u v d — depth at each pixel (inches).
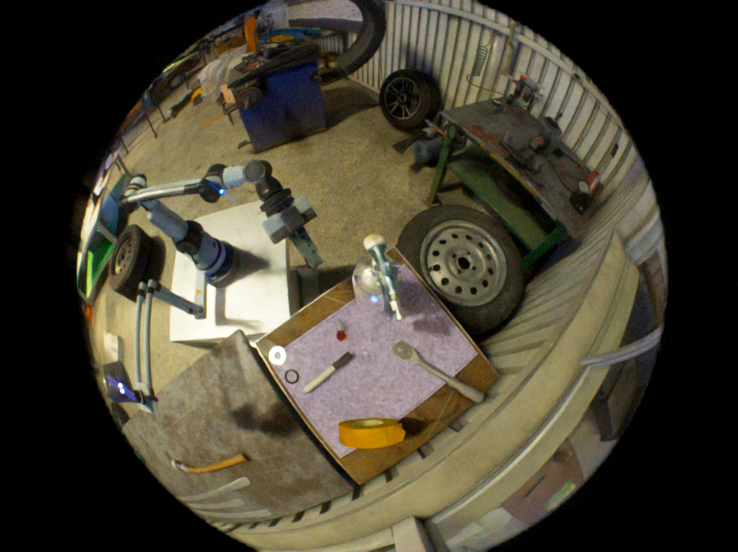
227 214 34.38
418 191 72.40
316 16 66.16
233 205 71.02
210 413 20.56
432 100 65.63
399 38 58.78
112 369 7.39
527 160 37.02
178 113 102.92
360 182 73.33
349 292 25.48
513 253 40.65
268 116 66.85
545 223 49.98
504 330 43.43
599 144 33.21
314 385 21.60
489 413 18.04
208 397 21.19
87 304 51.33
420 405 21.73
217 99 98.08
